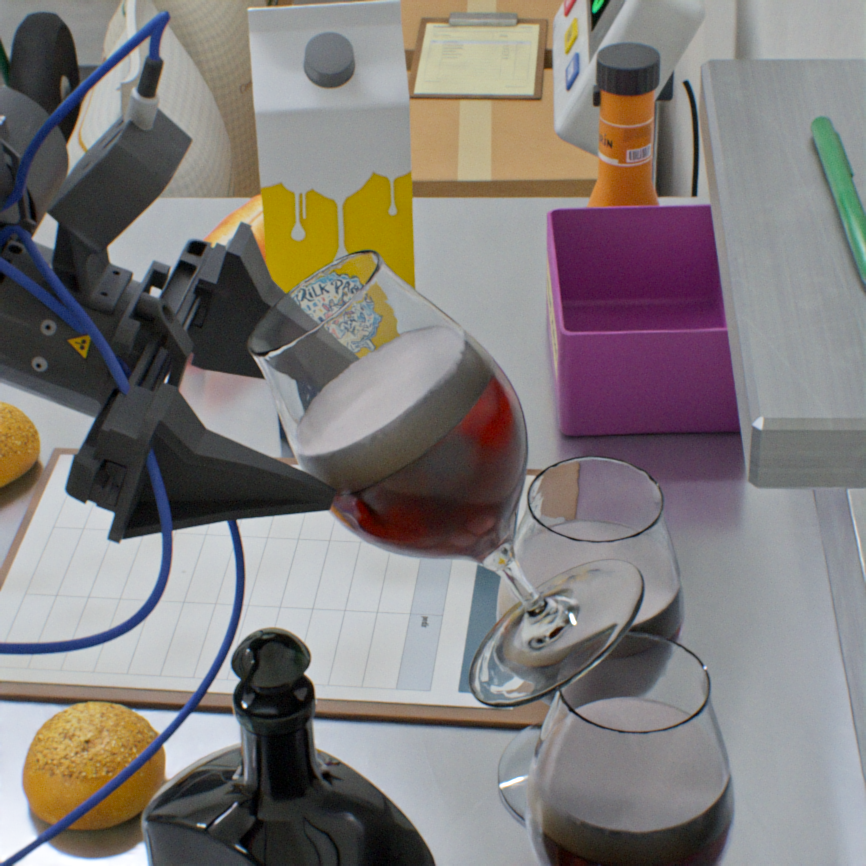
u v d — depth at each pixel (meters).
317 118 1.245
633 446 1.349
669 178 3.042
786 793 1.094
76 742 1.083
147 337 0.867
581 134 1.850
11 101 0.901
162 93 2.552
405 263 1.303
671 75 1.915
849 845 1.063
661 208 1.445
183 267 0.926
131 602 1.224
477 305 1.492
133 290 0.858
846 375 0.780
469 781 1.106
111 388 0.846
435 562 1.248
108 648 1.191
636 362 1.326
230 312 0.911
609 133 1.486
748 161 0.918
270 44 1.256
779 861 1.055
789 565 1.247
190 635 1.199
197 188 2.531
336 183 1.269
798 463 0.766
